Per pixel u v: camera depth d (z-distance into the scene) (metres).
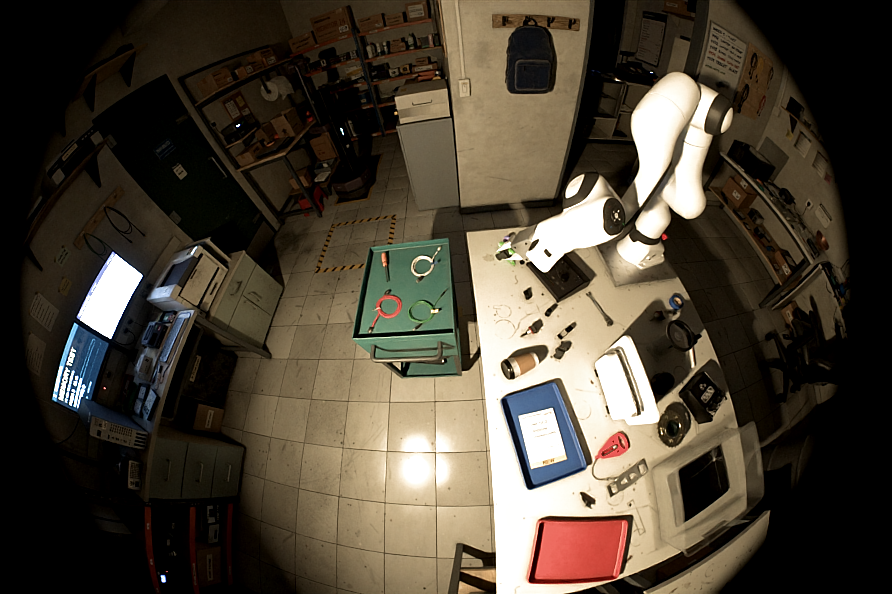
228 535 0.897
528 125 1.593
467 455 1.206
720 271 1.516
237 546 0.910
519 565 0.400
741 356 1.099
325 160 3.156
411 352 0.953
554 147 1.728
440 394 1.424
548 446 0.561
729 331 1.229
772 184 1.082
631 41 2.429
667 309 0.709
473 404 1.362
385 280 0.992
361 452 1.280
